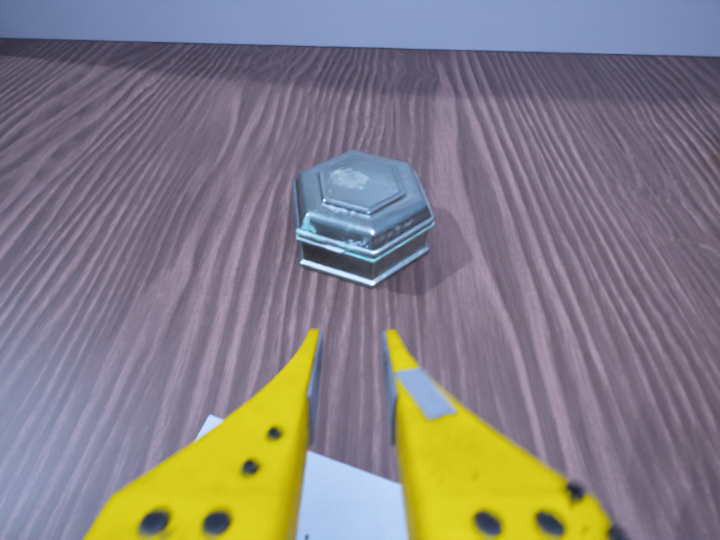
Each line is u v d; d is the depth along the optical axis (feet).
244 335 0.909
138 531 0.208
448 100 1.620
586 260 1.064
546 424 0.784
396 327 0.926
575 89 1.689
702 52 1.897
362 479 0.718
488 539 0.204
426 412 0.300
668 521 0.680
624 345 0.899
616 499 0.701
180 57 1.870
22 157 1.349
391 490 0.707
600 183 1.277
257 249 1.082
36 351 0.880
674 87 1.706
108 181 1.268
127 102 1.594
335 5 1.824
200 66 1.809
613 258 1.069
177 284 1.003
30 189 1.240
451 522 0.213
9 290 0.988
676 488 0.713
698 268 1.048
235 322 0.932
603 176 1.301
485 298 0.981
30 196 1.218
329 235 0.928
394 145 1.409
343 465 0.733
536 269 1.042
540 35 1.876
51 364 0.860
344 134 1.453
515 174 1.305
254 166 1.324
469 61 1.861
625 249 1.091
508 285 1.008
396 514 0.684
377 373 0.852
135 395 0.817
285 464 0.254
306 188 0.987
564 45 1.903
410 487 0.251
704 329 0.927
